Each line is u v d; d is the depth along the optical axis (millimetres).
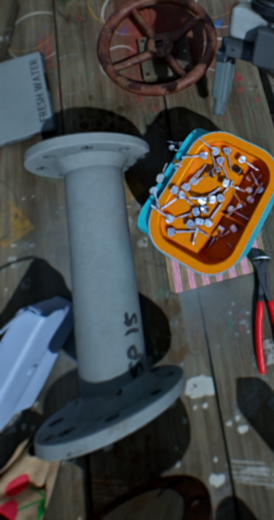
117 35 735
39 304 504
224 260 414
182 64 683
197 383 542
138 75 707
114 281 457
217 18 753
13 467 471
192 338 561
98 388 409
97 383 411
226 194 459
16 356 461
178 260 416
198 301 577
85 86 697
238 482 504
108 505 461
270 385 542
